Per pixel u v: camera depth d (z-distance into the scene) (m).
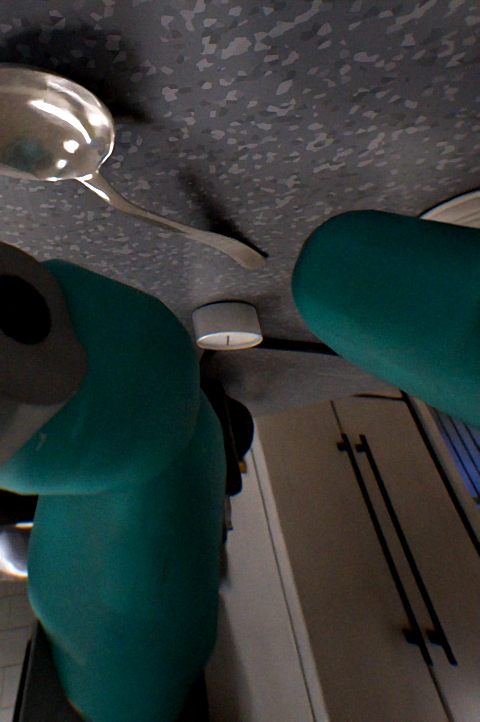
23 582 1.876
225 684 1.778
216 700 1.811
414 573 1.661
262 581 1.668
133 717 0.050
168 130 0.135
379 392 2.099
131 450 0.051
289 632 1.546
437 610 1.671
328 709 1.424
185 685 0.053
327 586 1.584
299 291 0.072
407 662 1.557
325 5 0.102
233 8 0.102
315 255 0.070
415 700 1.514
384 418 2.028
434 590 1.703
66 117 0.124
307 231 0.191
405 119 0.134
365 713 1.452
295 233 0.192
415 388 0.060
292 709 1.515
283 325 0.297
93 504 0.056
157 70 0.116
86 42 0.108
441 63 0.117
